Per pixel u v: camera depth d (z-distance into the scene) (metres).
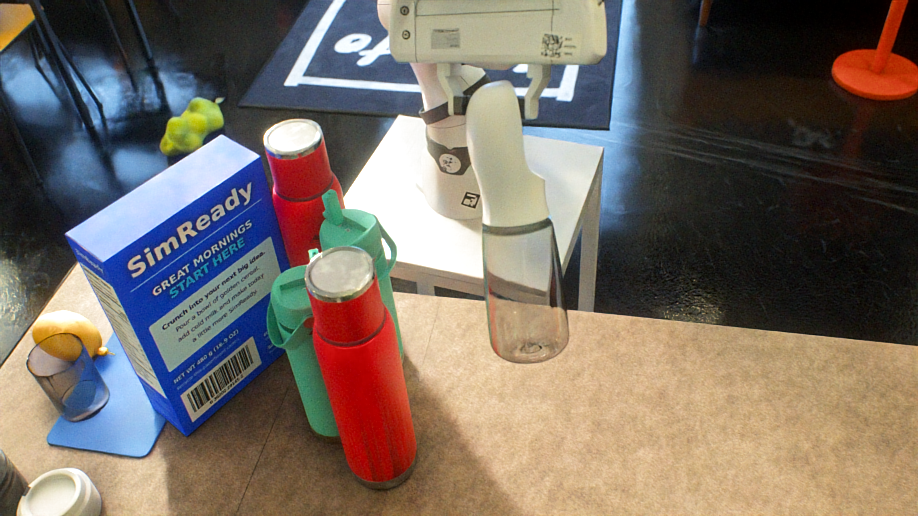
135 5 3.914
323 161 0.950
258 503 0.967
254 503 0.967
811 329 2.235
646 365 1.072
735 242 2.494
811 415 1.001
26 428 1.068
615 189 2.709
